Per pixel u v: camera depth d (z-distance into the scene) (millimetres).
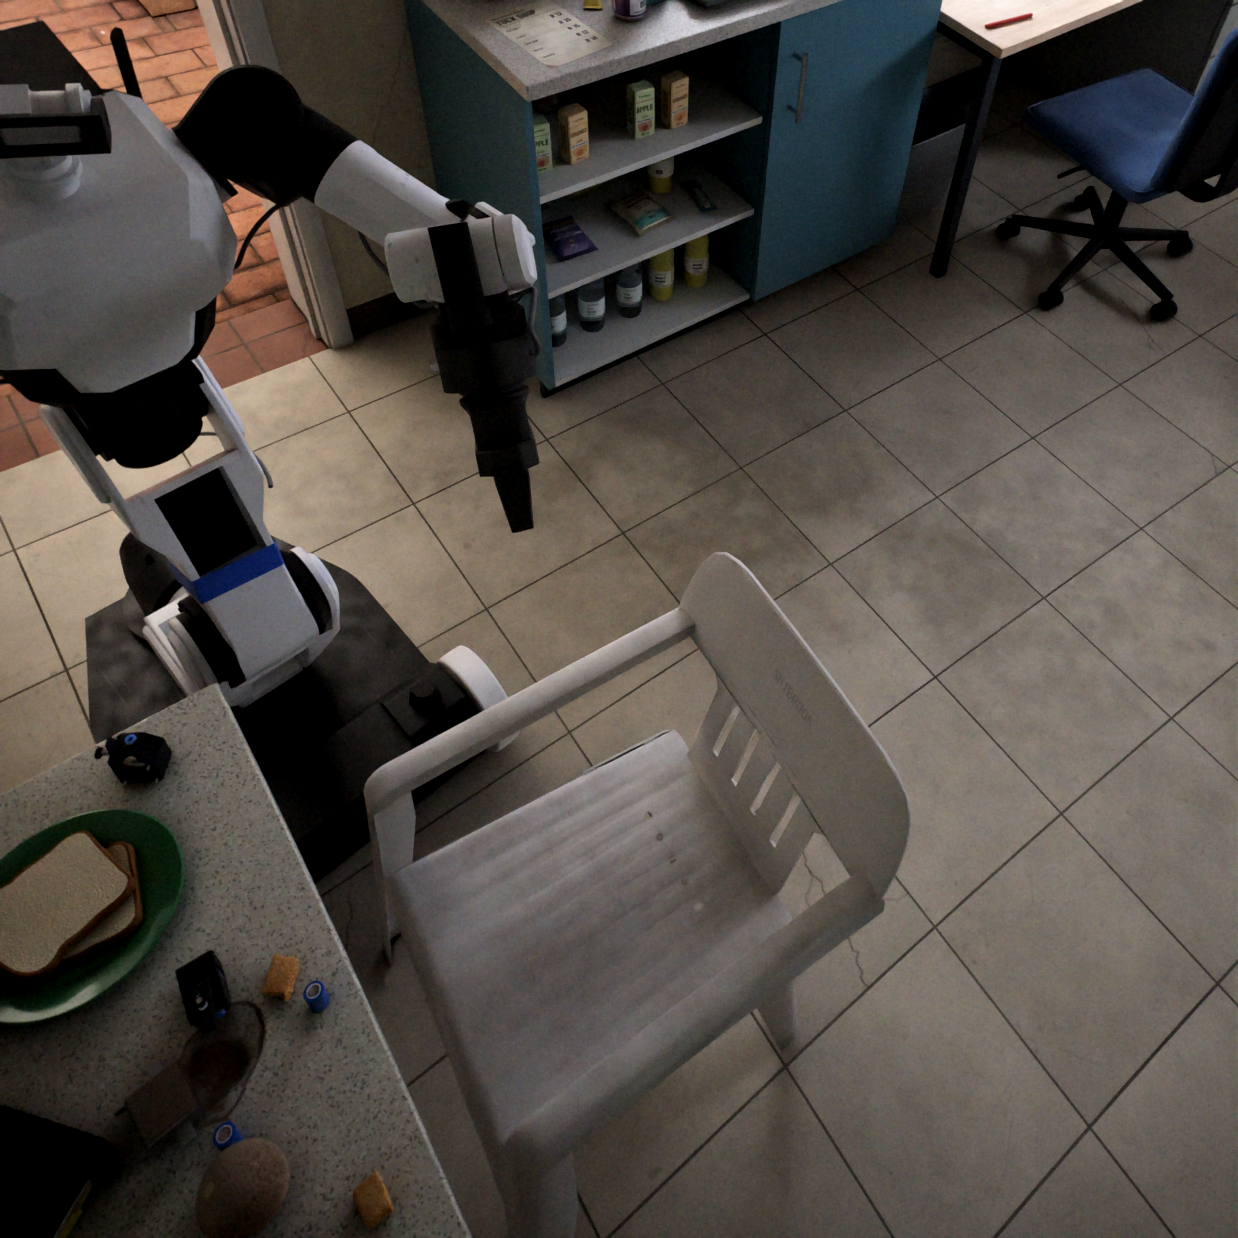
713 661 1639
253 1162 1045
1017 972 1962
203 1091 1136
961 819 2128
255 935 1227
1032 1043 1894
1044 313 3141
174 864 1251
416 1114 1133
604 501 2564
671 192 2781
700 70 2691
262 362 2779
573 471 2618
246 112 1249
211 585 1526
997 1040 1891
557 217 2676
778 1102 1808
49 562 2361
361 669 2056
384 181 1291
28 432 2583
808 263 3004
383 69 2460
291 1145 1111
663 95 2468
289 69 2336
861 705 2266
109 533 2416
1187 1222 1762
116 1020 1171
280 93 1258
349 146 1292
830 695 1445
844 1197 1738
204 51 3675
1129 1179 1788
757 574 2460
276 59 2293
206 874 1264
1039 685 2333
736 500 2596
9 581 2326
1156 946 2013
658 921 1568
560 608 2364
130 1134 1112
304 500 2506
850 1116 1804
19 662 2211
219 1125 1119
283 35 2288
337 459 2591
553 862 1609
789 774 1536
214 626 1559
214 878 1262
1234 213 3530
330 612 1682
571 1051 1460
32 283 1125
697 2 2321
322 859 1882
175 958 1209
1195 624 2471
